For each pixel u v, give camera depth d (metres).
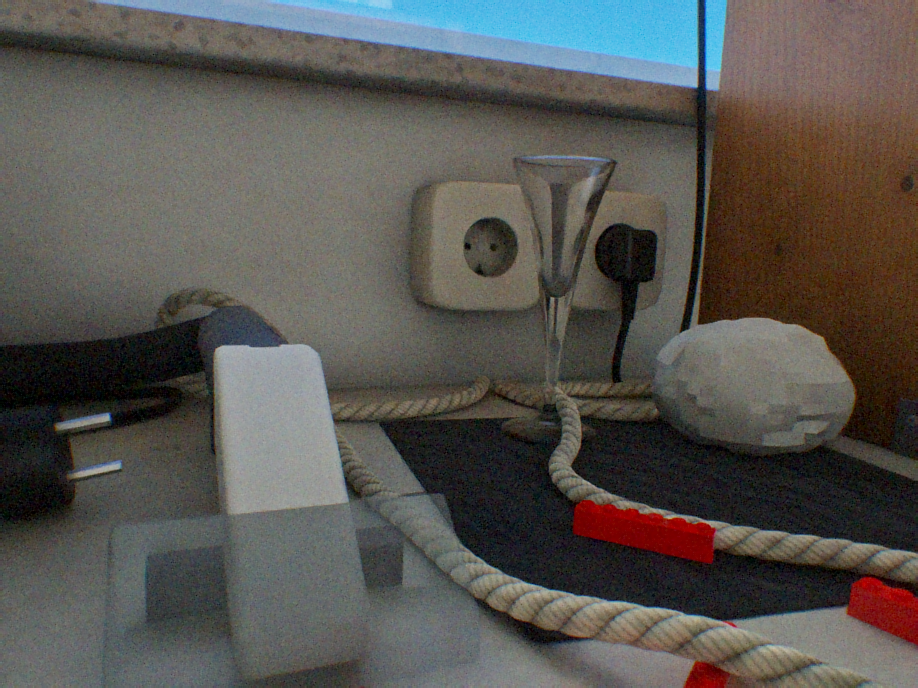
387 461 0.340
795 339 0.364
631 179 0.559
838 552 0.237
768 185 0.467
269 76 0.450
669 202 0.575
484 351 0.534
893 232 0.388
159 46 0.394
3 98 0.400
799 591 0.224
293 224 0.469
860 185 0.406
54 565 0.224
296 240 0.471
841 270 0.418
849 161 0.412
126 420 0.383
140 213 0.435
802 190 0.443
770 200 0.466
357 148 0.477
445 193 0.458
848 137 0.412
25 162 0.409
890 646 0.197
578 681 0.175
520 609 0.191
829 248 0.426
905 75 0.381
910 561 0.229
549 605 0.185
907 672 0.185
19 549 0.234
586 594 0.217
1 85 0.399
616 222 0.509
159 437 0.364
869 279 0.402
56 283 0.424
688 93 0.525
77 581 0.215
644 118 0.547
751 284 0.483
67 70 0.410
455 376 0.529
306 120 0.462
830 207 0.424
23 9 0.369
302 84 0.458
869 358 0.403
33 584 0.212
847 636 0.201
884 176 0.392
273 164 0.459
